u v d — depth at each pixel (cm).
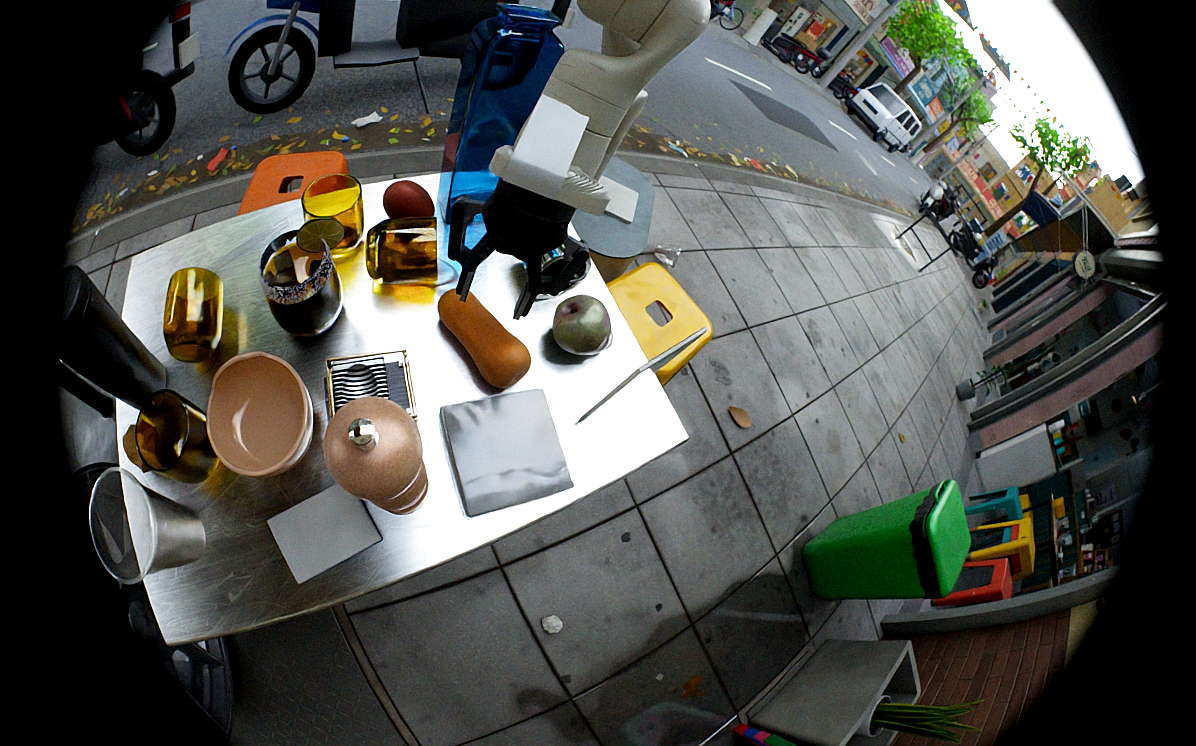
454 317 39.6
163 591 14.0
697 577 96.7
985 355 394.6
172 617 13.2
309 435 28.1
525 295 38.0
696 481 111.3
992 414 224.4
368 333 38.3
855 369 181.5
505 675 65.7
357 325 38.1
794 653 94.7
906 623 102.5
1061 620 39.9
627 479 103.0
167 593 14.2
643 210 110.5
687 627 88.6
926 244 486.6
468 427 34.4
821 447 142.5
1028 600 58.1
